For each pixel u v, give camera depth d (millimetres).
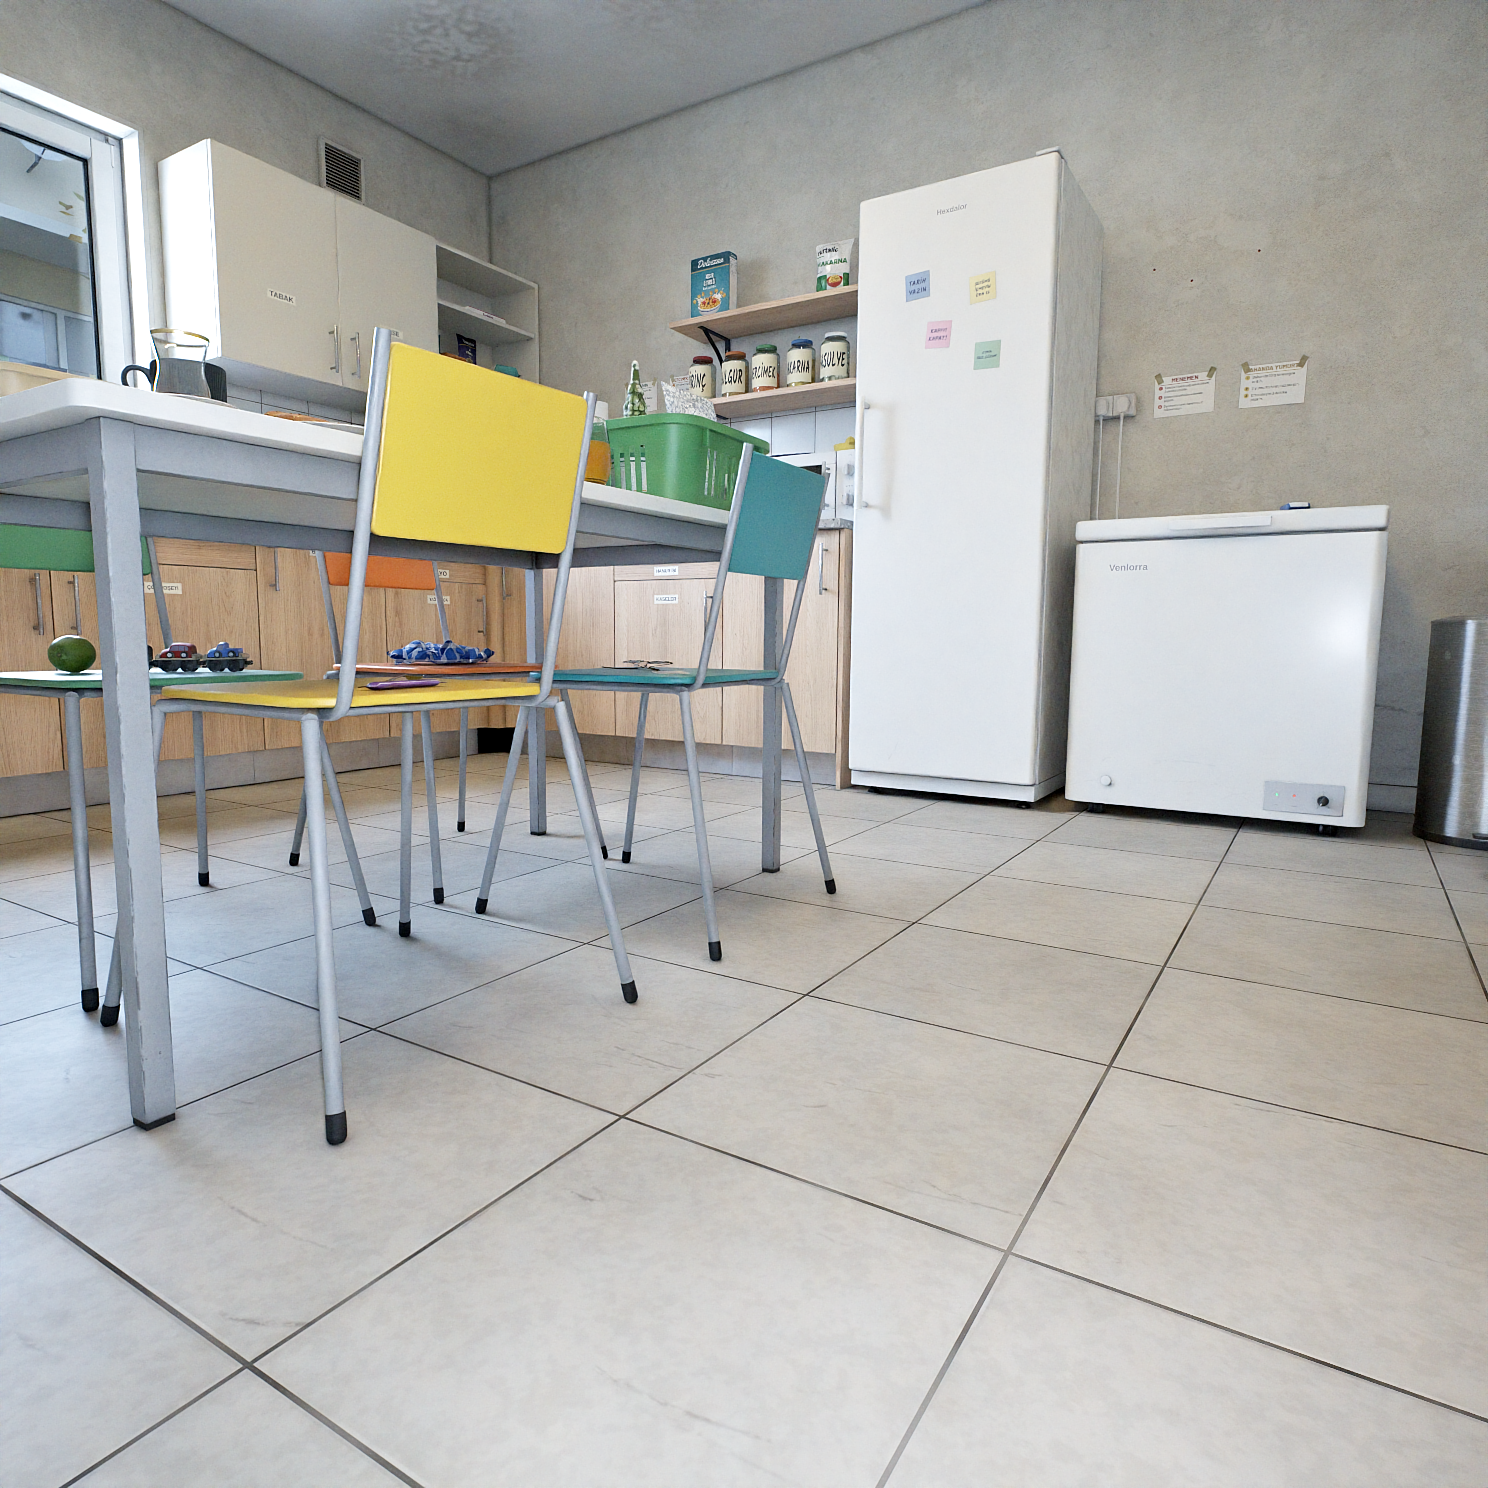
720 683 1785
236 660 1617
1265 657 2509
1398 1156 965
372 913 1701
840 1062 1168
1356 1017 1318
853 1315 734
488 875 1764
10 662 2579
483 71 3725
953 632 2892
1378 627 2382
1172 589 2613
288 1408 642
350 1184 903
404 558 2080
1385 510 2340
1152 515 3166
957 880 2041
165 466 972
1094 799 2774
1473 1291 766
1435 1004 1367
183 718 2975
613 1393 657
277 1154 954
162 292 3385
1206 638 2580
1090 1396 657
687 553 2138
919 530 2920
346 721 3465
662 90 3847
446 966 1494
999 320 2736
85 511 1536
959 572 2865
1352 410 2849
